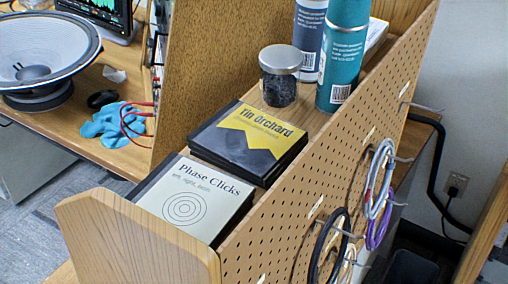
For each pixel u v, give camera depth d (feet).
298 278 2.925
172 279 1.974
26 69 5.643
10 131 7.132
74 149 5.332
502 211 3.953
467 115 5.863
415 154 5.253
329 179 2.674
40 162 7.800
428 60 5.737
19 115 5.602
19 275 6.968
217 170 2.387
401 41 2.834
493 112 5.677
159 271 2.000
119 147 5.249
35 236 7.431
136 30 6.909
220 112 2.705
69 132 5.414
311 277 2.660
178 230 1.834
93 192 1.975
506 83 5.420
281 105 2.848
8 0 7.361
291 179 2.137
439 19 5.413
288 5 4.060
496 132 5.794
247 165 2.413
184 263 1.836
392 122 3.524
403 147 5.328
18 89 4.921
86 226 2.150
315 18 2.788
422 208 7.032
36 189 7.950
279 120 2.664
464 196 6.533
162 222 1.860
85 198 1.991
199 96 4.467
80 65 5.225
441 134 5.578
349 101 2.431
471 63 5.495
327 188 2.711
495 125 5.752
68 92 5.736
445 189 6.606
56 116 5.602
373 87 2.708
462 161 6.249
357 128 2.761
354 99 2.486
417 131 5.518
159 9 4.816
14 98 5.529
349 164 2.928
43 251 7.245
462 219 6.763
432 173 6.006
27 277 6.945
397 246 7.390
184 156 2.453
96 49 5.428
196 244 1.790
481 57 5.403
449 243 7.114
